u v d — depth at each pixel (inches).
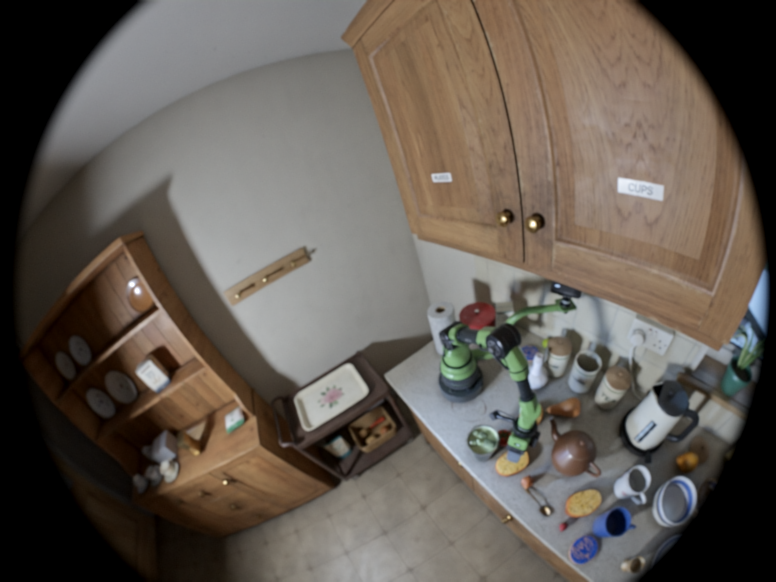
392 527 41.38
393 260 58.92
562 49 7.09
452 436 28.16
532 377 28.73
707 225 4.99
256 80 29.99
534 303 35.02
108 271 25.13
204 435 38.53
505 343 18.01
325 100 38.02
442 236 28.40
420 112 19.91
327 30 25.74
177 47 12.76
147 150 24.28
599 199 10.95
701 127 3.14
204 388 42.11
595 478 15.77
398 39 15.54
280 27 20.29
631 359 21.35
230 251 39.39
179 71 17.45
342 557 35.81
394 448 56.22
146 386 33.94
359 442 58.78
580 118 9.17
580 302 26.82
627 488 11.23
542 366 29.53
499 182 17.44
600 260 12.74
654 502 8.43
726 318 4.71
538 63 9.04
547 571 20.84
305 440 40.51
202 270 37.40
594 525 11.28
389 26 14.83
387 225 54.91
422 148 22.86
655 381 18.07
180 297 36.18
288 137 37.66
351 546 38.31
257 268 43.23
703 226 5.25
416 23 12.97
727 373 7.99
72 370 21.00
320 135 40.48
